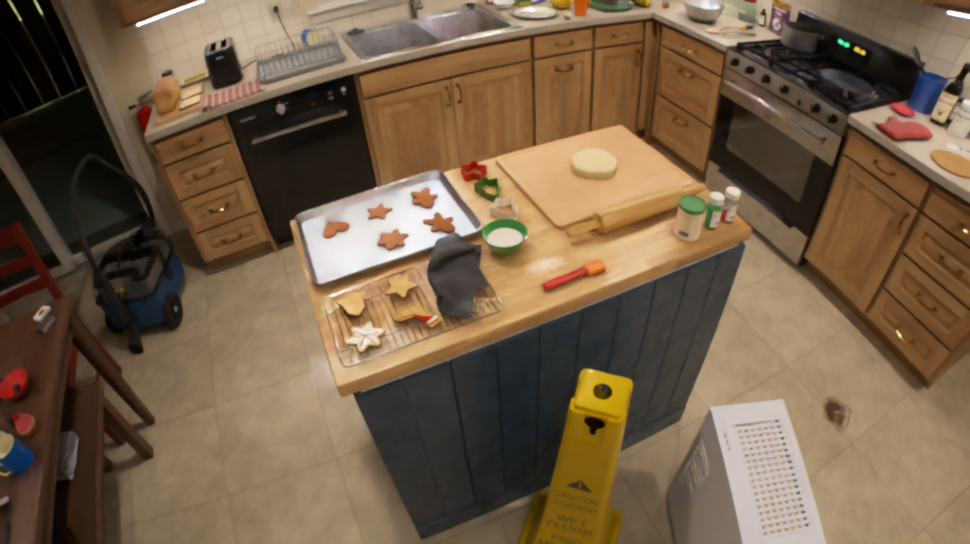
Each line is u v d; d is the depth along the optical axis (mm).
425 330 1130
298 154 2478
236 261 2804
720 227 1295
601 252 1259
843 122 1806
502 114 2781
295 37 2630
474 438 1365
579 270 1194
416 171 2811
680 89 2755
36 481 1062
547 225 1344
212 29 2398
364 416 1120
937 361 1671
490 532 1694
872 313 1978
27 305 2732
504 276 1226
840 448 1727
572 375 1352
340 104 2399
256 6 2421
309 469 1904
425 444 1291
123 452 1969
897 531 1445
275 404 2123
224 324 2470
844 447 1727
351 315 1152
